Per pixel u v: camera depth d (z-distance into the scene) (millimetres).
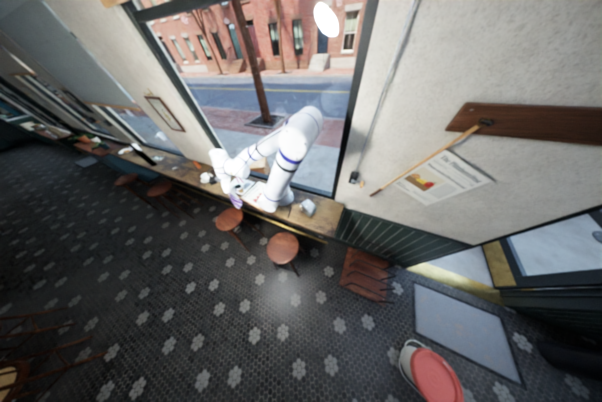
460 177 627
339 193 1136
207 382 1217
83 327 1532
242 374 1233
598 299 950
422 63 456
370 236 1455
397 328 1351
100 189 3139
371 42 467
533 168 538
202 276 1786
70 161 4138
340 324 1399
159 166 1824
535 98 418
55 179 3549
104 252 2108
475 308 1401
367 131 686
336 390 1142
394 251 1418
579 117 402
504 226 767
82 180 3430
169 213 2524
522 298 1295
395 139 661
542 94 408
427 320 1370
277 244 1317
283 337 1367
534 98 419
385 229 1248
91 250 2146
